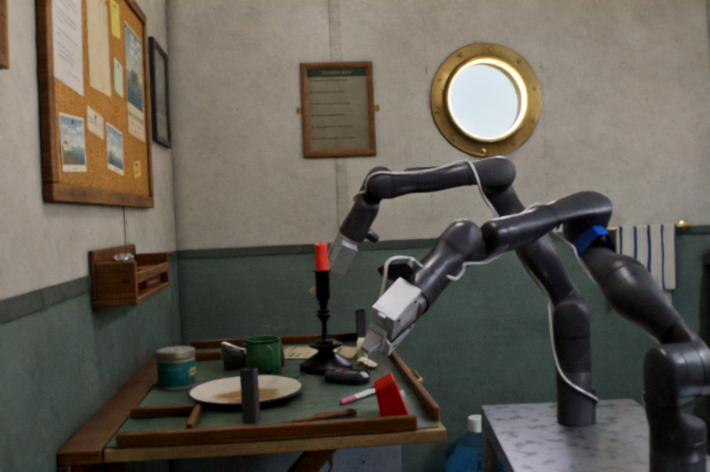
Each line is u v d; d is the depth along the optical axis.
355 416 1.276
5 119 0.986
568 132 2.576
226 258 2.474
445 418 2.562
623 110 2.594
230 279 2.477
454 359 2.559
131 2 1.774
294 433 1.159
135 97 1.818
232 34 2.455
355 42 2.495
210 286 2.472
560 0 2.560
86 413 1.305
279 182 2.484
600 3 2.575
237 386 1.522
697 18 2.612
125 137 1.692
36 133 1.112
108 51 1.549
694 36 2.613
